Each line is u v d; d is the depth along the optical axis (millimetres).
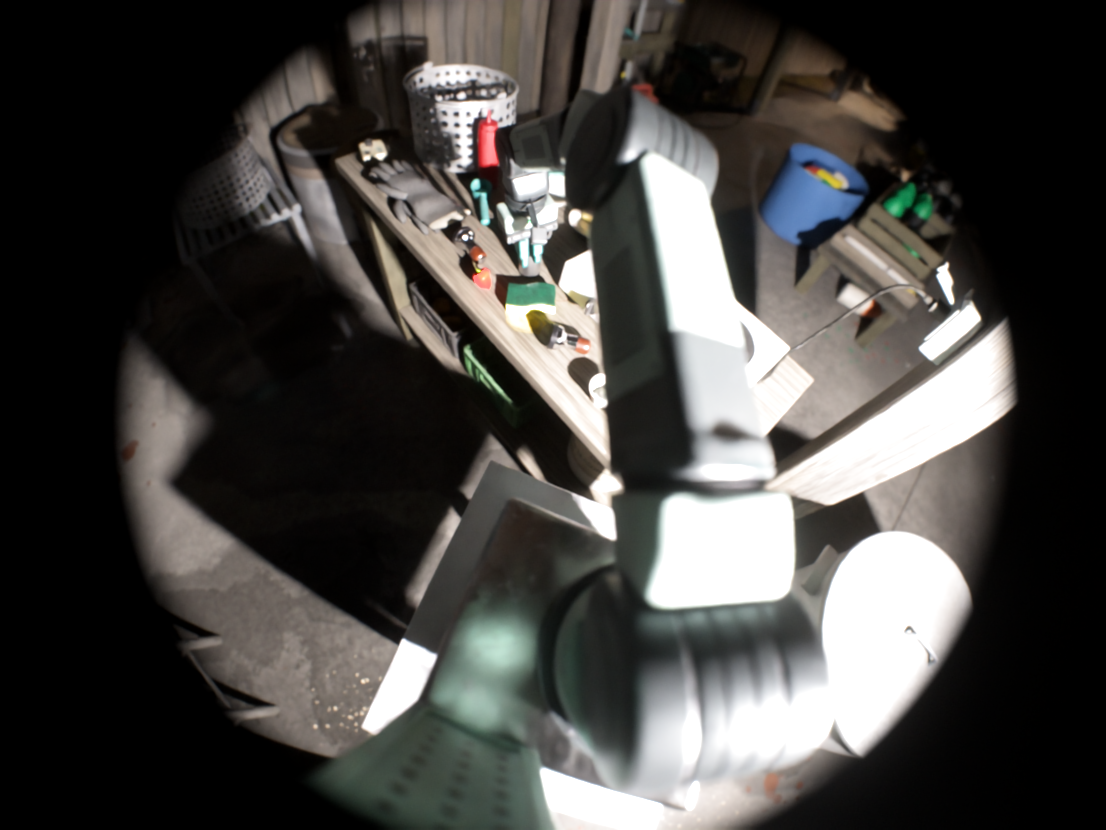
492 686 316
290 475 1370
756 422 229
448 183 1055
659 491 207
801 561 1480
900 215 1962
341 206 1779
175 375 1478
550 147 416
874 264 1903
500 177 1098
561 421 1405
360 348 1668
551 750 298
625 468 223
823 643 183
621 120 260
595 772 293
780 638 183
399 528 1344
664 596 189
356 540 1303
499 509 627
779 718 165
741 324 819
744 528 192
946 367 602
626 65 3033
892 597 752
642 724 158
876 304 2166
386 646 1165
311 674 1088
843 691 652
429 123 958
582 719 242
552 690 295
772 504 198
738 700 165
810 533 1542
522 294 852
